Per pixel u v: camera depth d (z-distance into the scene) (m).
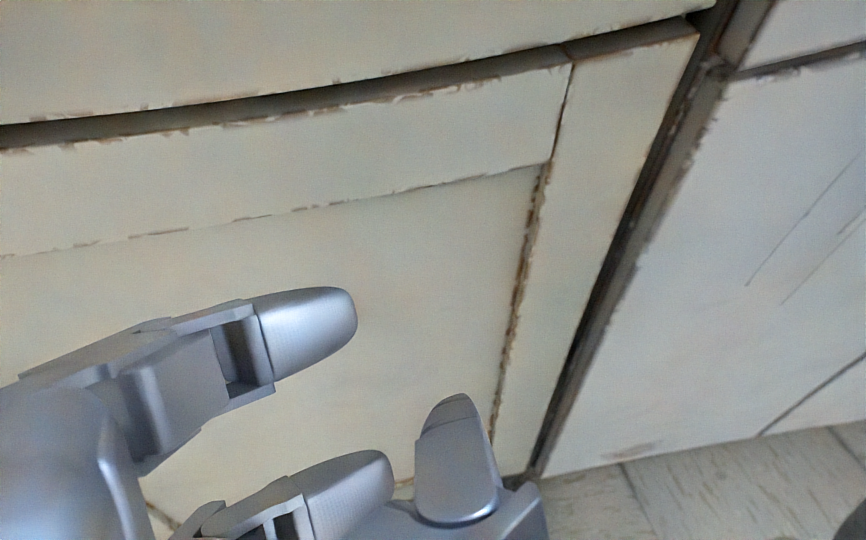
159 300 0.314
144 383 0.112
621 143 0.283
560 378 0.538
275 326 0.145
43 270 0.280
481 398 0.522
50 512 0.066
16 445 0.076
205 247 0.289
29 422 0.082
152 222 0.259
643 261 0.355
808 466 0.822
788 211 0.344
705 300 0.414
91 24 0.191
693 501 0.796
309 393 0.440
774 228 0.356
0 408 0.087
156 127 0.226
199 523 0.152
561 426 0.576
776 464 0.824
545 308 0.398
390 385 0.460
